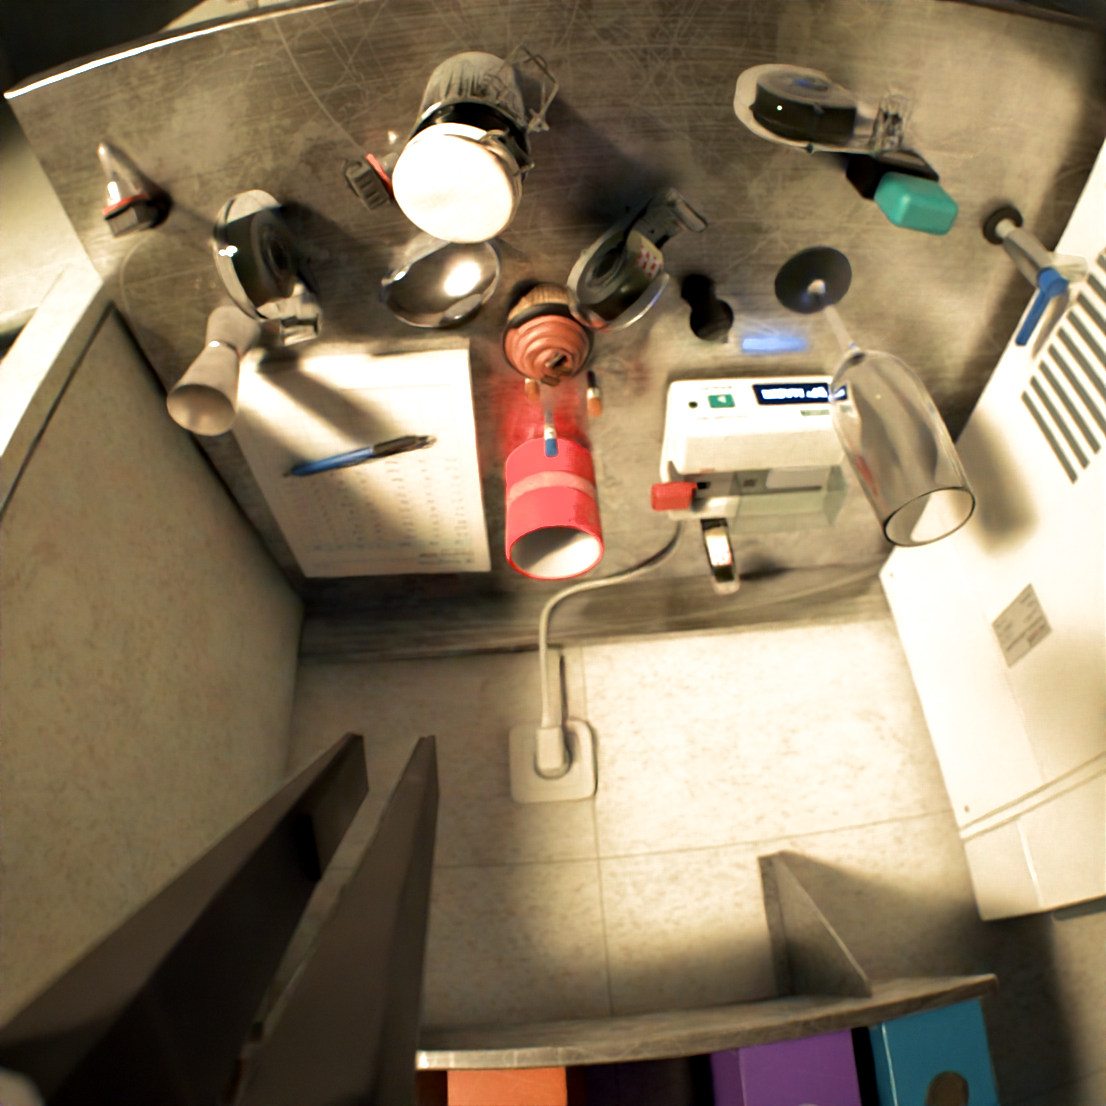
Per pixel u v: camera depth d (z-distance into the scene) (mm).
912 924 568
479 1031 457
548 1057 338
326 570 688
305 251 403
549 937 585
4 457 318
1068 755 432
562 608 757
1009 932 552
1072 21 284
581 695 720
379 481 579
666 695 716
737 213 402
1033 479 463
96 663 393
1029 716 482
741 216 404
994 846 526
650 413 552
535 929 590
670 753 680
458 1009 550
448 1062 337
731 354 503
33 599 337
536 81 327
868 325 482
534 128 288
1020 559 488
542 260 426
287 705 705
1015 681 501
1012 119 337
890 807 634
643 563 743
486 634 742
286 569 706
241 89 309
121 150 324
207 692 537
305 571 687
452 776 675
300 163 352
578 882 613
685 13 297
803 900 518
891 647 733
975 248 421
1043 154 354
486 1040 390
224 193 360
